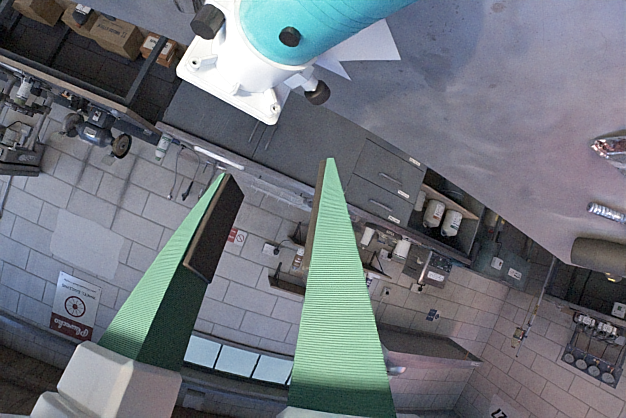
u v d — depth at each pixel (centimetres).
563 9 9.4
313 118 151.0
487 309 289.5
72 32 150.1
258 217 204.6
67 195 160.5
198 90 131.9
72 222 162.4
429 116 27.1
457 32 14.5
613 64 10.3
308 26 11.2
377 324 235.9
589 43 10.2
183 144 168.5
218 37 16.0
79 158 161.7
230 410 206.6
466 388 289.9
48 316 158.3
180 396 192.9
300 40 12.5
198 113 133.0
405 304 249.3
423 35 16.2
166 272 5.2
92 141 133.4
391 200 168.5
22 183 148.3
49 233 157.3
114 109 114.8
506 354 264.8
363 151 160.9
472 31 13.8
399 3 8.9
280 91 21.8
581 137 17.0
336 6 9.4
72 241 163.0
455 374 284.2
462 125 25.4
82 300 166.4
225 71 17.7
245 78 17.5
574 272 226.0
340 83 28.5
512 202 38.7
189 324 5.3
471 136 26.6
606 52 10.0
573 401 179.7
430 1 13.1
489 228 218.8
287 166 148.7
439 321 265.3
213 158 187.8
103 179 168.6
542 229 43.6
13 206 147.0
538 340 237.4
